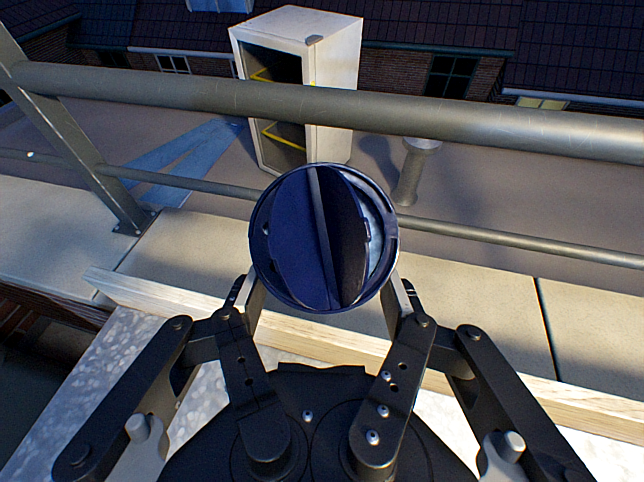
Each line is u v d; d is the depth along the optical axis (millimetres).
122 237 646
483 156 2012
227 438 76
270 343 376
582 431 321
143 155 2125
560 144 266
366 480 66
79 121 2472
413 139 1414
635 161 262
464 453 313
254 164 2027
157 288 351
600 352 465
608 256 375
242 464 71
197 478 68
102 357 388
